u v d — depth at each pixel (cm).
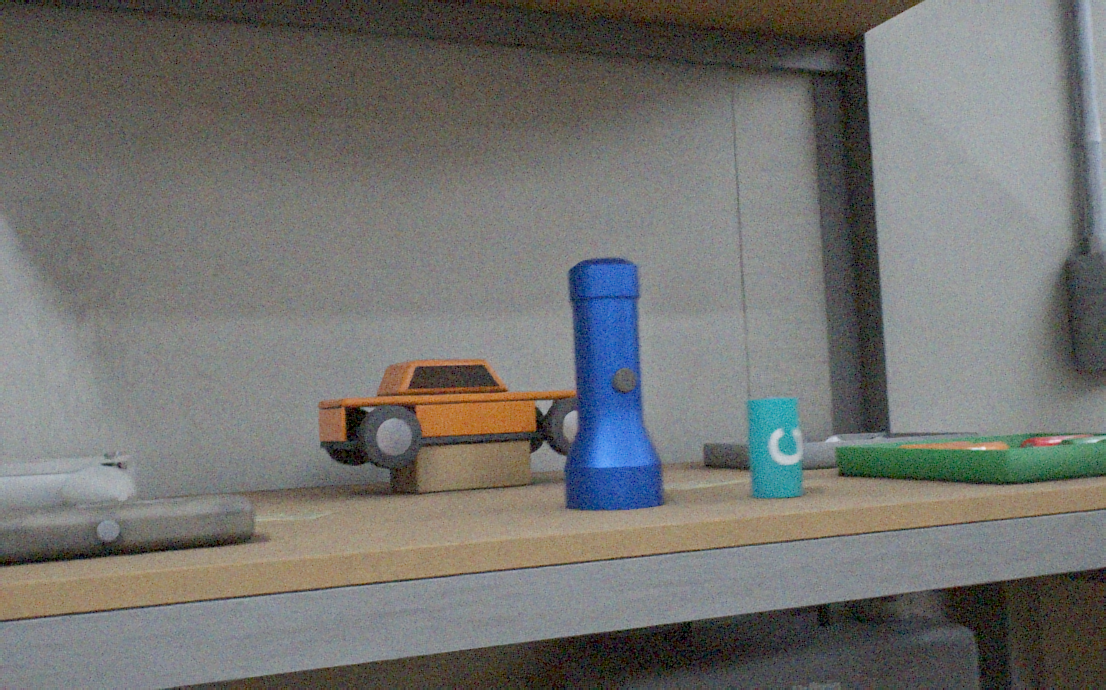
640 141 88.1
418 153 81.0
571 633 40.3
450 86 82.4
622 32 86.7
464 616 38.8
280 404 75.9
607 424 49.5
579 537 40.7
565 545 40.4
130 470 59.0
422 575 38.3
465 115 82.7
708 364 88.9
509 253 83.1
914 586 46.2
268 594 36.5
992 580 47.8
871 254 92.7
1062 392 103.0
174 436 73.1
